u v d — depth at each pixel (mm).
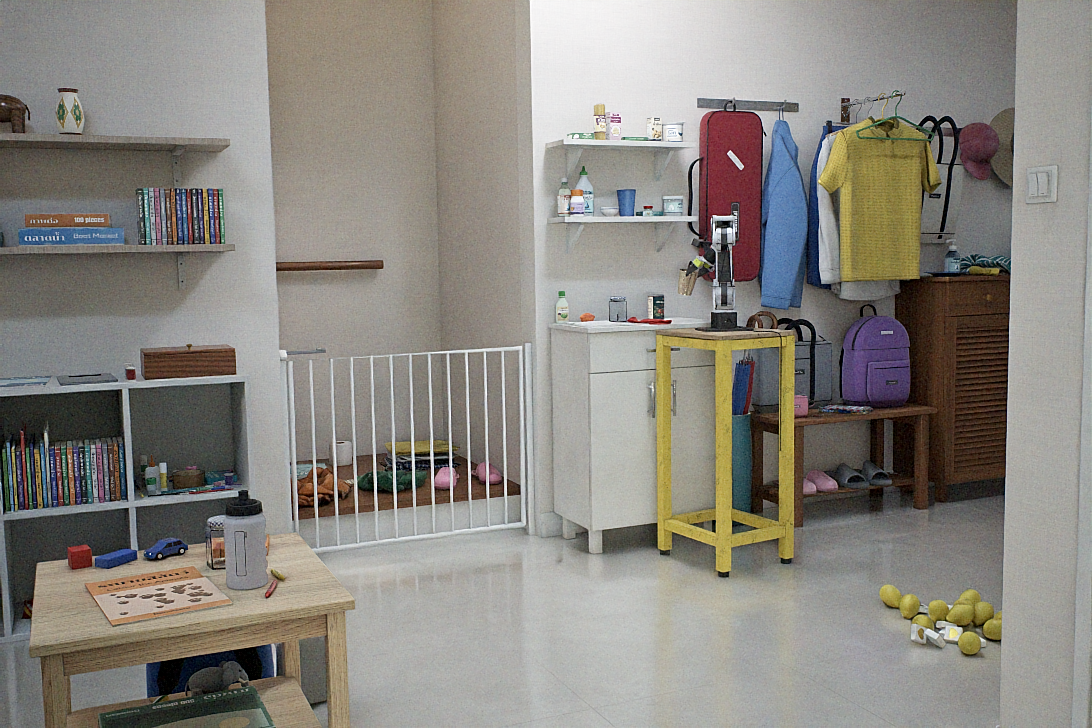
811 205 4675
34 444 3399
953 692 2767
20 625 3353
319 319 5127
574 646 3139
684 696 2772
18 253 3299
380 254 5219
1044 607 2206
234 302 3800
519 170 4336
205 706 2211
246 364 3835
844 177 4459
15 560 3567
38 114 3503
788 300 4583
